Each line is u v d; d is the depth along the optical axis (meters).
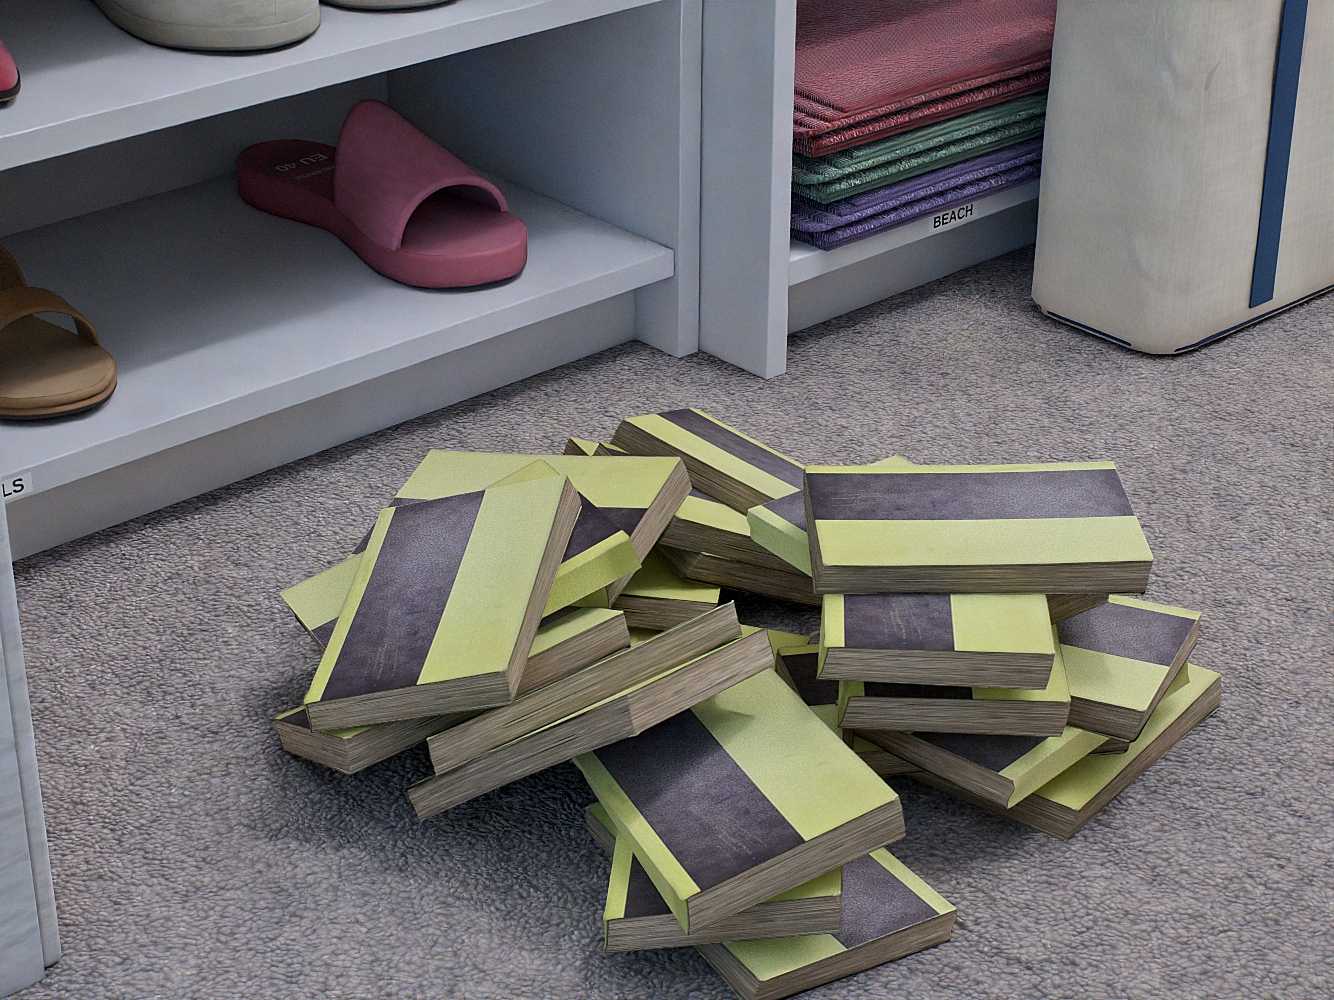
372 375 1.632
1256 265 1.830
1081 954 1.216
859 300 1.889
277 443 1.653
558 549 1.334
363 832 1.302
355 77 1.542
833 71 1.807
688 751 1.254
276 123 1.916
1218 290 1.813
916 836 1.301
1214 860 1.284
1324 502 1.624
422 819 1.280
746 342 1.784
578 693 1.251
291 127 1.927
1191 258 1.783
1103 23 1.748
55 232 1.800
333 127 1.953
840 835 1.159
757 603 1.508
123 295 1.702
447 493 1.464
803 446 1.691
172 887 1.259
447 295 1.705
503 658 1.248
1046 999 1.187
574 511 1.362
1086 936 1.229
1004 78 1.837
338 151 1.763
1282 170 1.810
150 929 1.230
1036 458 1.677
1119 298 1.811
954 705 1.255
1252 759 1.364
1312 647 1.467
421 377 1.716
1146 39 1.726
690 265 1.787
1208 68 1.721
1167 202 1.759
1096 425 1.721
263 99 1.503
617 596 1.371
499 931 1.230
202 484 1.624
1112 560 1.272
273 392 1.583
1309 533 1.588
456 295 1.705
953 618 1.255
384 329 1.655
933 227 1.851
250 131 1.903
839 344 1.835
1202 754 1.369
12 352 1.590
